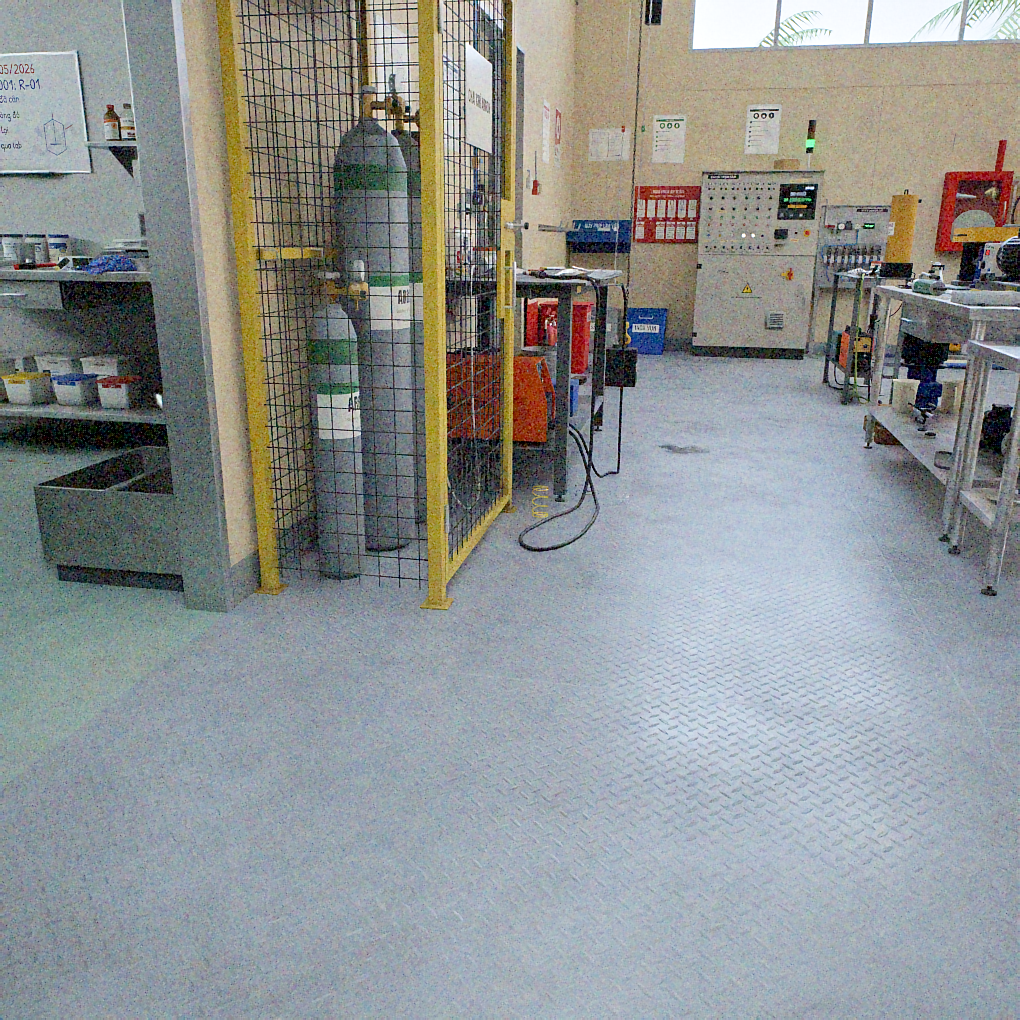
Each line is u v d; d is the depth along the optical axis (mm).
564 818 1594
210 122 2214
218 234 2286
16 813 1593
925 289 3565
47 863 1467
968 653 2255
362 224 2638
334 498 2615
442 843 1524
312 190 2820
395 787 1679
